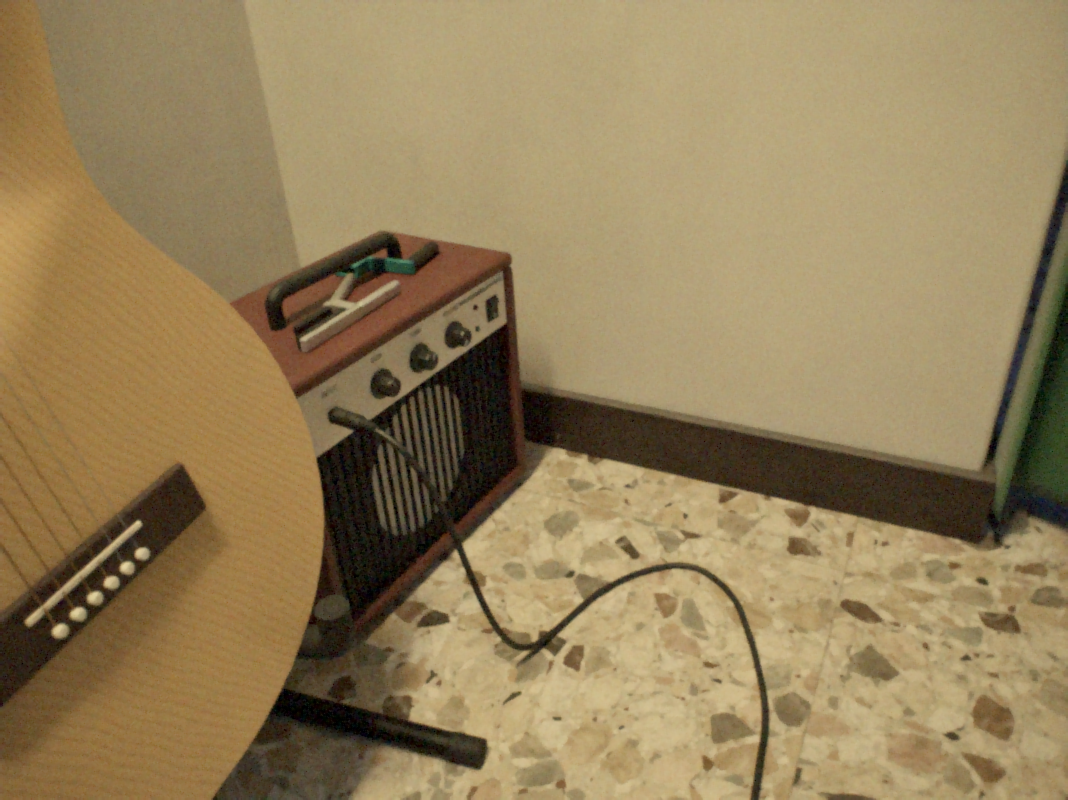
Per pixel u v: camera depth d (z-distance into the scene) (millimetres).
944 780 601
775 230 760
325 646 524
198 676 457
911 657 697
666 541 839
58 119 412
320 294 740
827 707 659
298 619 533
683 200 786
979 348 731
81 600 391
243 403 508
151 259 455
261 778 634
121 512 418
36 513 382
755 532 843
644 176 791
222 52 884
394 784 623
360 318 689
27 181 394
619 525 865
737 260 791
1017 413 744
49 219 402
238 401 504
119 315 433
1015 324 708
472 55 810
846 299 762
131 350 438
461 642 740
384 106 883
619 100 766
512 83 805
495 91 817
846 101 682
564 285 891
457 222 913
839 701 664
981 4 611
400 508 806
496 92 817
